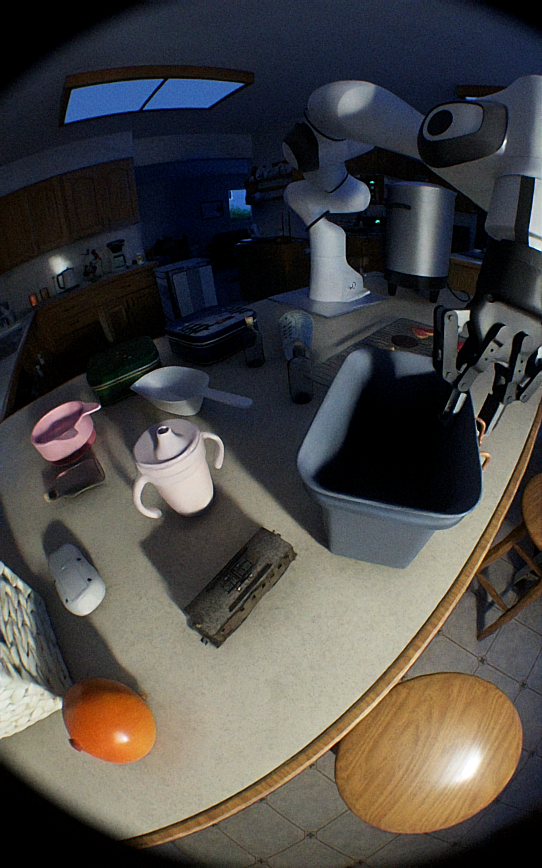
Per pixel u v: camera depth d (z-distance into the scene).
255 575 0.229
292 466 0.388
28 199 1.328
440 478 0.243
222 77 0.994
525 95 0.092
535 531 0.564
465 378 0.231
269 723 0.163
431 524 0.176
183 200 5.283
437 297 0.907
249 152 2.838
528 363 0.240
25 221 1.428
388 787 0.217
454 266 1.960
